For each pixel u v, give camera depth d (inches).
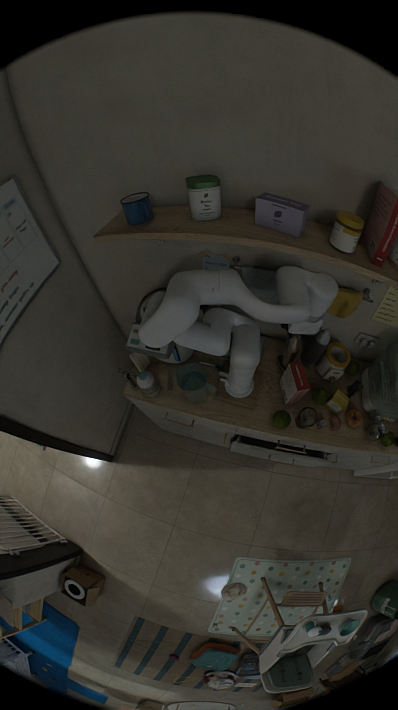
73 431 45.52
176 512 55.97
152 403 37.52
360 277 23.02
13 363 27.61
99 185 21.95
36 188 20.48
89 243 32.54
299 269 17.39
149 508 57.06
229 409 35.60
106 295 45.44
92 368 49.17
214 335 25.11
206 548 49.72
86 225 28.93
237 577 43.69
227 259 29.28
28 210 21.03
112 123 13.27
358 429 30.67
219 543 50.13
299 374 30.14
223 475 60.03
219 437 48.81
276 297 28.54
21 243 22.58
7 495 54.53
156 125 13.67
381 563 33.54
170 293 17.89
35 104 7.34
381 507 45.02
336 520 47.40
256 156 15.19
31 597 23.12
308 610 31.90
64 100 8.51
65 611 34.86
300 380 29.69
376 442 28.85
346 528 45.15
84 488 60.88
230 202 21.36
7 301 23.70
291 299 16.89
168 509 56.58
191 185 16.63
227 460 62.03
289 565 43.13
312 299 18.06
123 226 21.97
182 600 40.80
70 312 38.24
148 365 41.11
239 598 39.53
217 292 18.58
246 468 60.20
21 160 14.88
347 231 14.19
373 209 13.83
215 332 25.23
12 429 28.04
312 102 7.01
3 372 25.86
